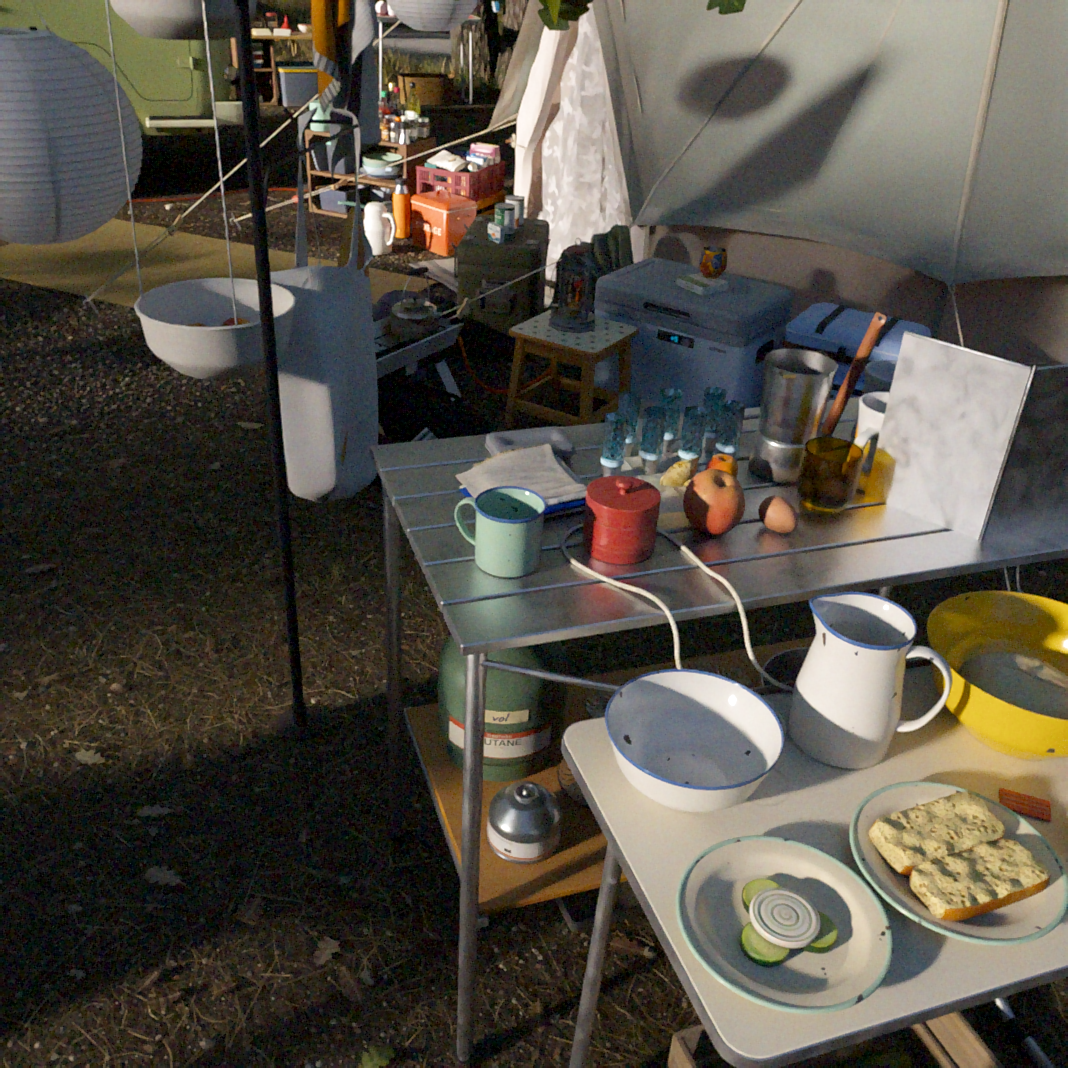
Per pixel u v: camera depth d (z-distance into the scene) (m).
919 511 1.415
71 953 1.674
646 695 1.134
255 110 1.550
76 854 1.844
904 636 1.113
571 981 1.674
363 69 2.838
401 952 1.704
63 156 1.781
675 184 3.857
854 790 1.105
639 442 1.581
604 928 1.283
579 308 3.295
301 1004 1.616
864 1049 1.582
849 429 1.656
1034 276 3.506
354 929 1.739
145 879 1.806
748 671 1.873
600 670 2.366
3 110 1.723
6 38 1.761
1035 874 0.975
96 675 2.266
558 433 1.533
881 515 1.417
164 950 1.678
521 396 3.435
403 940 1.721
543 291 4.182
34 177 1.775
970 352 1.293
